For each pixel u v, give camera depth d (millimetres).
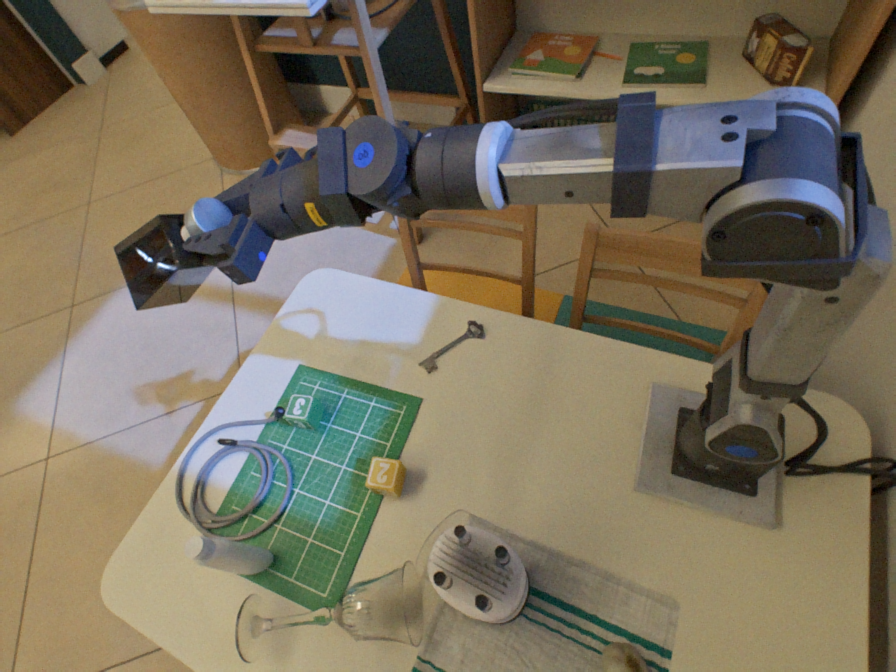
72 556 1209
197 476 693
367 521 618
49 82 2596
